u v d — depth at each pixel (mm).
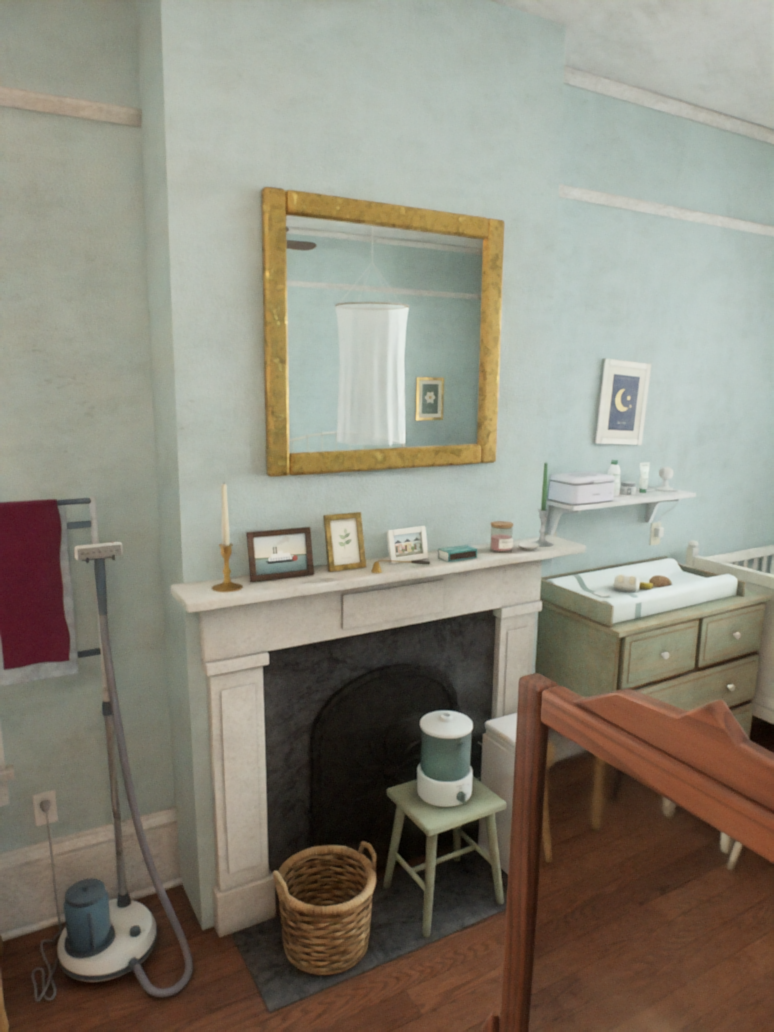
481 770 2787
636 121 3144
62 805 2413
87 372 2224
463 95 2369
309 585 2179
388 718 2620
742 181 3550
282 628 2322
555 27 2501
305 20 2072
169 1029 2046
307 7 2068
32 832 2378
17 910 2374
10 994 2145
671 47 2675
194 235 2026
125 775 2250
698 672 3141
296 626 2346
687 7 2372
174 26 1904
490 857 2541
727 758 597
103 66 2096
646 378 3414
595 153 3061
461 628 2740
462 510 2661
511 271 2586
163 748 2558
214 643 2215
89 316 2199
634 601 2971
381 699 2590
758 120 3423
